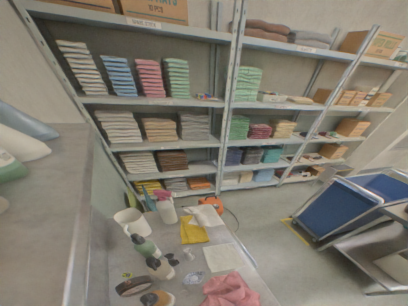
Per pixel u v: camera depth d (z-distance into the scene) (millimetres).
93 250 538
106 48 1074
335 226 1518
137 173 1746
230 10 1084
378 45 1293
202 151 2004
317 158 2406
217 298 519
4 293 117
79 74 998
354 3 1228
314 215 1688
